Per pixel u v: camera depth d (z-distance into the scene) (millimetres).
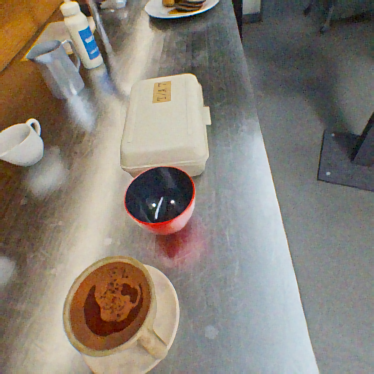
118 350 245
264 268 352
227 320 319
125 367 293
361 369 990
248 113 557
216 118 562
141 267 293
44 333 339
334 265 1217
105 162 522
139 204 400
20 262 408
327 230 1326
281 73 2249
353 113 1826
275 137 1784
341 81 2069
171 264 373
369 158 1474
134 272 297
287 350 293
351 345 1029
